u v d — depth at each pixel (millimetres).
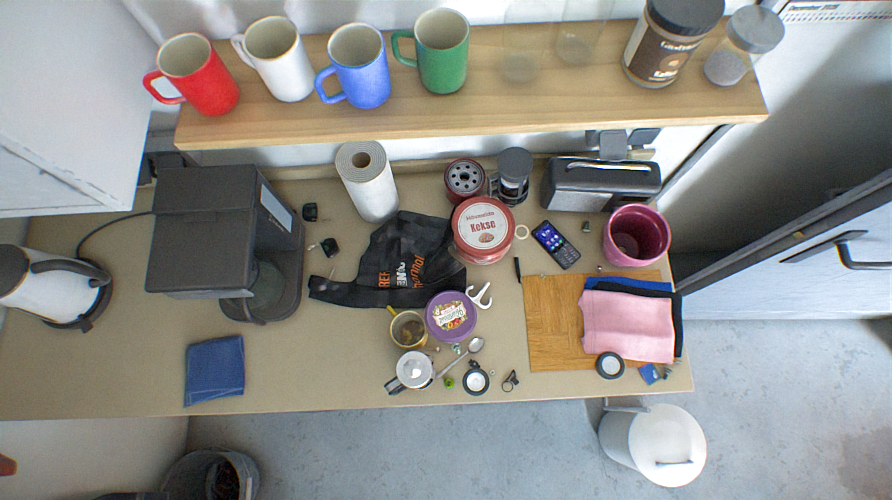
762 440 1803
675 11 587
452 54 624
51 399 1034
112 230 1165
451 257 1028
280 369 1048
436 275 1057
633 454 1432
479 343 1056
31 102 511
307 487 1780
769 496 1739
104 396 1035
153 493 1496
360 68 611
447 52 617
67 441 1264
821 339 1924
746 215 1647
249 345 1066
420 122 692
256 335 1074
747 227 1773
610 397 1867
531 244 1133
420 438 1831
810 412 1832
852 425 1813
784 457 1782
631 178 1015
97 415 1022
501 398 1020
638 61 669
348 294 1097
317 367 1048
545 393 1021
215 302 1100
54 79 544
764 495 1741
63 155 554
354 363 1049
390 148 1105
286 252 1095
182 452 1808
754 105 692
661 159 1218
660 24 595
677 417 1455
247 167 856
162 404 1027
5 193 602
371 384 1034
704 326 1951
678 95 699
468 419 1850
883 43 823
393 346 1060
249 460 1770
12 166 539
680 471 1403
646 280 1097
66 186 583
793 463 1774
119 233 1162
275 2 689
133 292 1112
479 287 1101
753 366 1894
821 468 1766
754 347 1919
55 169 551
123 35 670
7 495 1077
